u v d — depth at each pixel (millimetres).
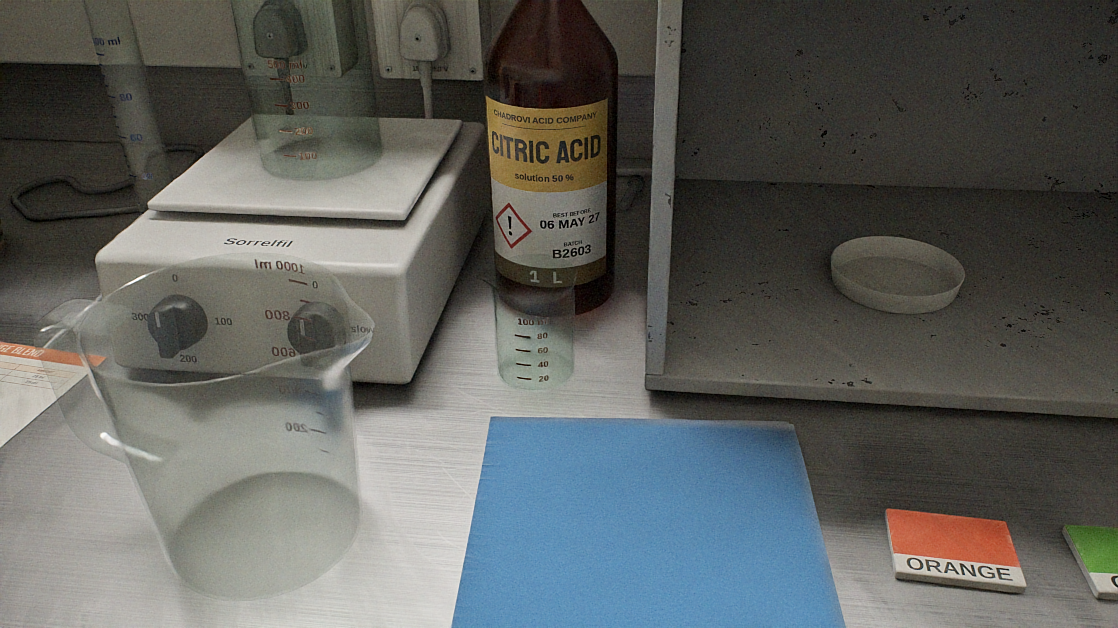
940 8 733
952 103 770
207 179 646
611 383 602
